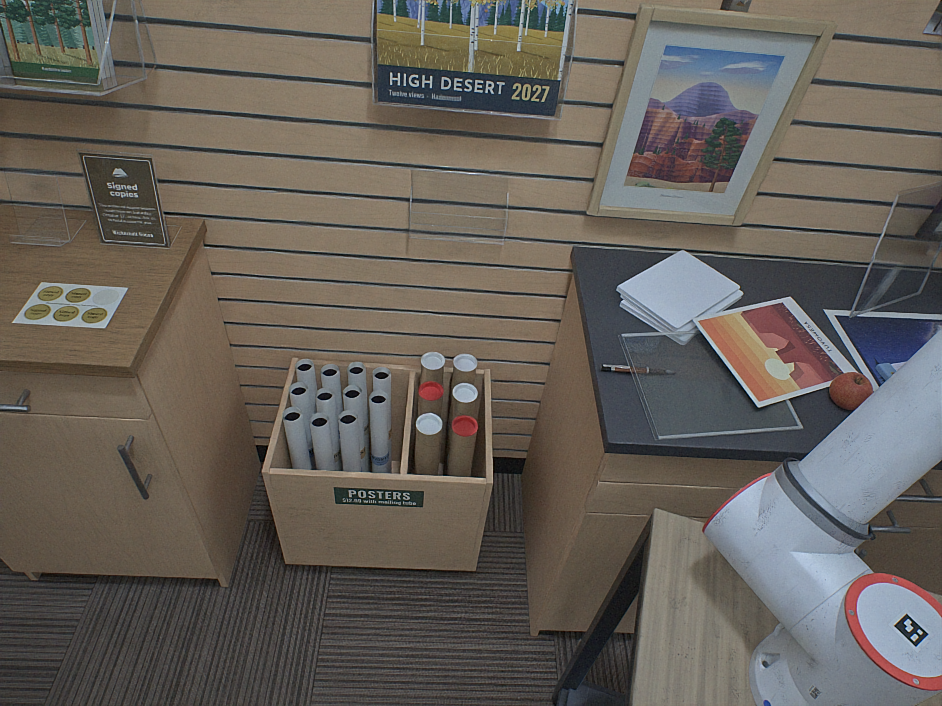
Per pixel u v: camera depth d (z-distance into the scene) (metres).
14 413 1.146
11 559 1.542
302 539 1.592
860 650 0.639
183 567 1.575
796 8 1.047
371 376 1.647
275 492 1.437
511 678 1.605
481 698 1.567
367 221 1.338
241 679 1.549
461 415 1.428
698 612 0.865
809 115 1.177
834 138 1.210
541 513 1.632
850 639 0.650
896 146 1.222
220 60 1.102
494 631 1.682
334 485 1.418
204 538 1.495
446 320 1.541
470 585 1.762
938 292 1.378
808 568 0.702
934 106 1.166
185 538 1.471
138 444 1.212
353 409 1.515
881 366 1.179
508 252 1.397
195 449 1.397
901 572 1.382
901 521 1.226
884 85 1.151
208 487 1.497
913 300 1.350
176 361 1.264
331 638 1.633
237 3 1.038
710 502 1.175
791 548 0.715
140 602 1.652
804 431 1.069
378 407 1.491
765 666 0.807
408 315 1.529
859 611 0.662
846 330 1.261
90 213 1.304
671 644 0.832
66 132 1.195
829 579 0.691
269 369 1.662
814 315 1.285
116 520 1.413
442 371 1.546
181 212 1.321
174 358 1.253
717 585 0.894
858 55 1.101
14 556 1.531
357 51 1.093
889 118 1.182
